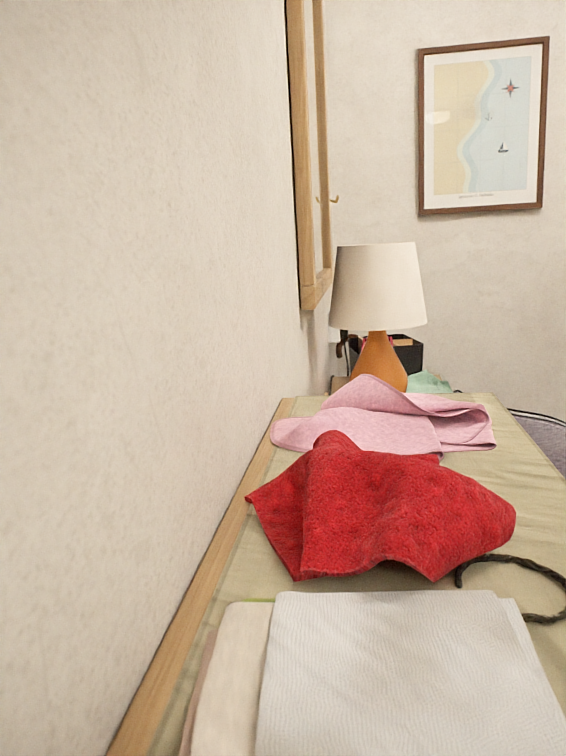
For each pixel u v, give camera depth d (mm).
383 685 249
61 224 216
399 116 2041
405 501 338
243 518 428
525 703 240
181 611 323
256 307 603
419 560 315
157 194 318
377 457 373
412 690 245
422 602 306
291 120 951
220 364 448
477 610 298
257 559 370
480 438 544
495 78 1962
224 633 292
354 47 2009
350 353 1751
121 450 264
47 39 209
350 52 2014
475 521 340
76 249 227
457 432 572
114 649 252
